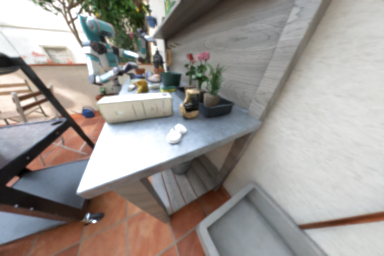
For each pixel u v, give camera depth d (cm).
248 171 55.4
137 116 29.1
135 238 59.1
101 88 175.1
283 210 41.1
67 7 192.2
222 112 35.3
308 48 23.7
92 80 85.3
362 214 21.5
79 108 182.6
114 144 20.8
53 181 67.1
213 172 82.1
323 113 24.6
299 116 29.5
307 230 33.7
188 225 66.9
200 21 51.8
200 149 22.0
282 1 22.8
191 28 60.8
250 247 39.0
